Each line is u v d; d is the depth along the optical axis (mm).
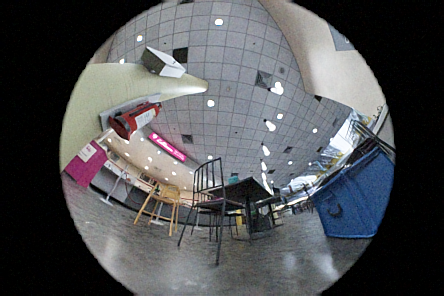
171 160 4131
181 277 94
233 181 1068
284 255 218
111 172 1286
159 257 169
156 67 327
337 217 159
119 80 143
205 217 3674
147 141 3061
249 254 338
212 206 755
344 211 129
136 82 256
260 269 159
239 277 127
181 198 6719
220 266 211
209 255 335
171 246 353
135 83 252
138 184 2032
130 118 278
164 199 949
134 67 196
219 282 101
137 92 303
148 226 670
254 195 1372
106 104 133
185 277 100
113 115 203
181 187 6861
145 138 2948
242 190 1153
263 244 491
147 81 338
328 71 691
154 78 388
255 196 1402
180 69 533
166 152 3749
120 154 3648
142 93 351
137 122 332
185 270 141
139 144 3190
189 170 4796
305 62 1111
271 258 230
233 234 1268
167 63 342
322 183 1564
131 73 193
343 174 168
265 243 506
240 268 189
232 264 230
